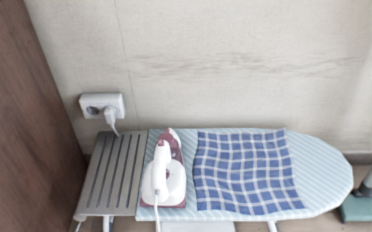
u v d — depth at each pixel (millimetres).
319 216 1012
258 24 804
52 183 904
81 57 883
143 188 793
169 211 811
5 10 694
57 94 943
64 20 810
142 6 780
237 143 963
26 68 776
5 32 693
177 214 805
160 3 774
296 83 923
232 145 959
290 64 880
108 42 849
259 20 797
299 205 808
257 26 807
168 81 930
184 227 967
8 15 705
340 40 828
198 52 862
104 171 915
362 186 991
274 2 765
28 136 781
